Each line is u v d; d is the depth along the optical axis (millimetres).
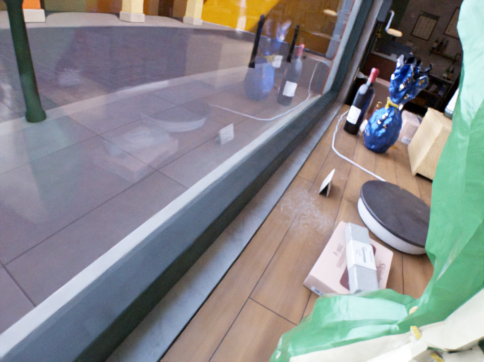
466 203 112
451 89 4968
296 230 529
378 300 177
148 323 315
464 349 100
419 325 137
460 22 134
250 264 435
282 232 516
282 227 528
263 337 332
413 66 744
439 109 5285
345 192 692
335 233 492
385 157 981
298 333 201
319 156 840
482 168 100
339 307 196
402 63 843
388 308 167
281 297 392
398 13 3385
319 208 607
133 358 275
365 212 590
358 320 176
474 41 125
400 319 155
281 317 363
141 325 311
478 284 107
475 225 107
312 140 938
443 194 152
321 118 1186
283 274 431
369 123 979
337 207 626
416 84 803
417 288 453
